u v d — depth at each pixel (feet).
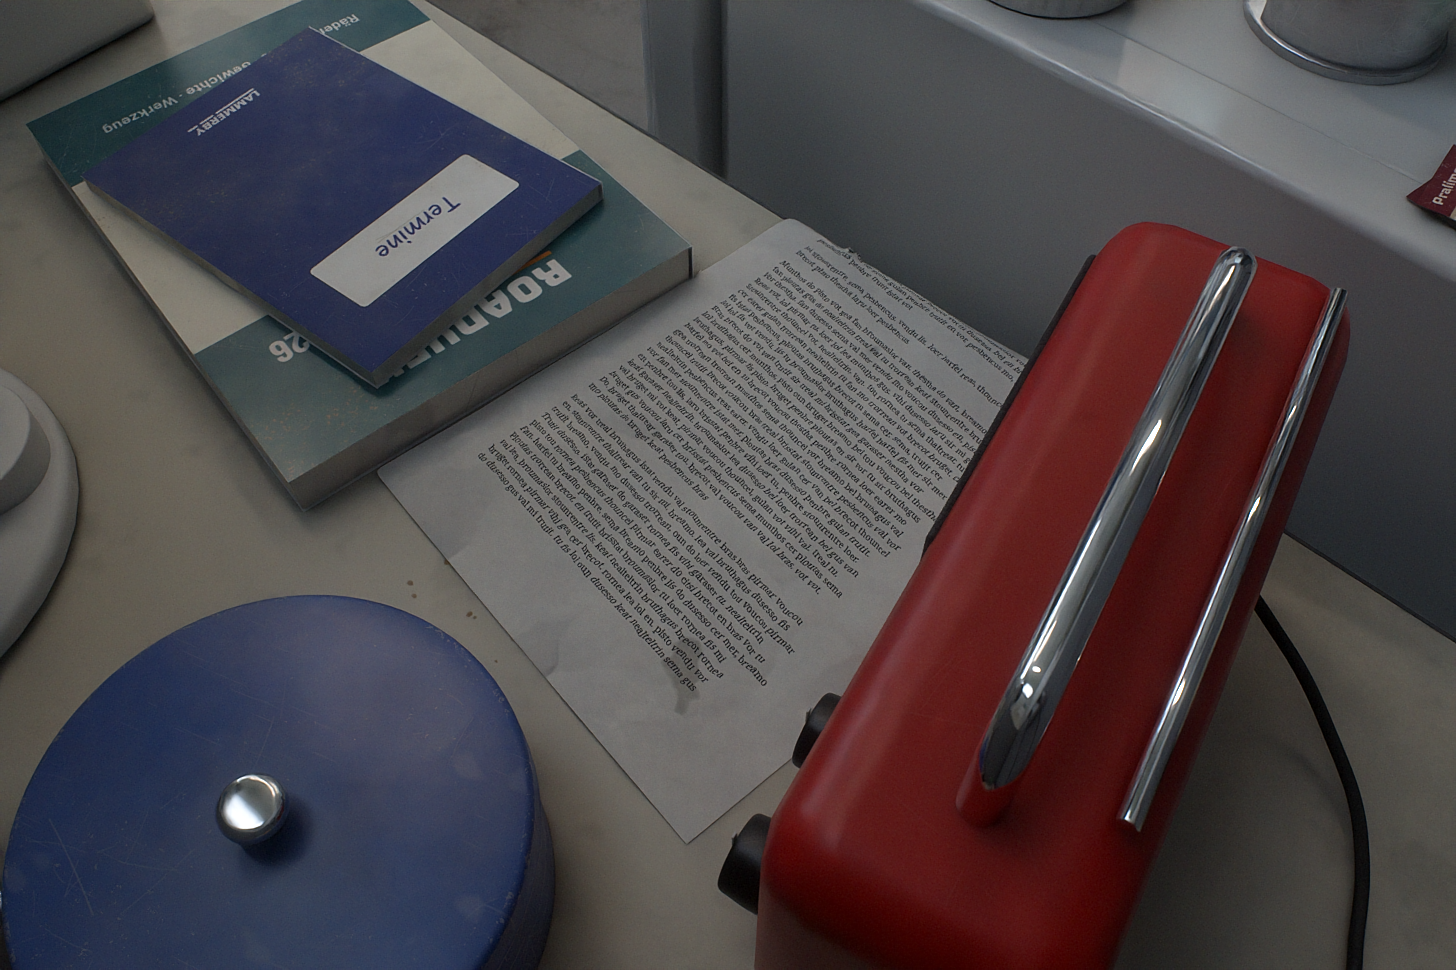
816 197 2.215
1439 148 1.572
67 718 1.504
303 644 1.296
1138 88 1.637
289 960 1.108
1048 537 1.054
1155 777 0.908
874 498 1.689
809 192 2.220
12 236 1.997
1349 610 1.588
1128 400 1.141
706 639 1.564
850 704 0.992
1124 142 1.668
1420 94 1.636
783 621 1.579
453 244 1.826
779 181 2.261
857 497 1.690
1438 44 1.647
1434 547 1.725
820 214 2.238
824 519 1.669
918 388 1.800
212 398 1.796
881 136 1.997
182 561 1.636
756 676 1.535
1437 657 1.548
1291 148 1.568
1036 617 1.010
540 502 1.685
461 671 1.280
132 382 1.815
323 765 1.215
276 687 1.266
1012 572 1.035
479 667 1.285
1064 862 0.893
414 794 1.200
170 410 1.784
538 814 1.228
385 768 1.215
